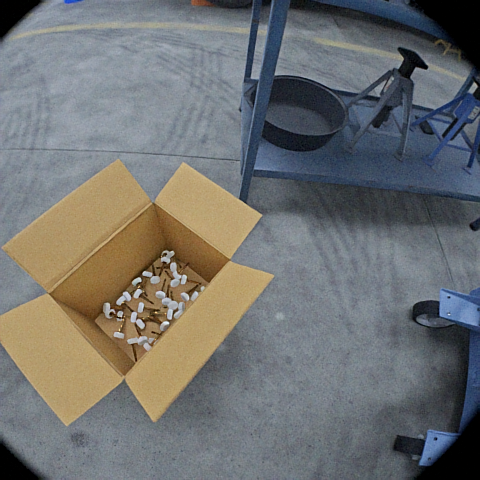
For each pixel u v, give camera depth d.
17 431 0.485
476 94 0.649
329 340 0.643
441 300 0.585
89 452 0.489
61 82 1.099
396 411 0.567
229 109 1.056
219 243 0.488
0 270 0.663
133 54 1.243
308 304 0.685
